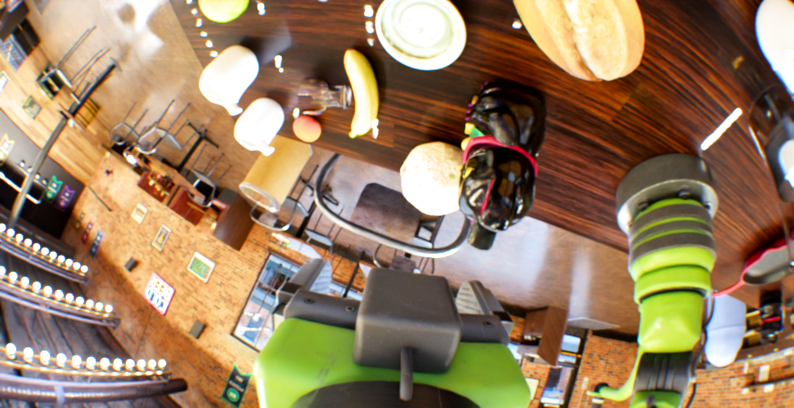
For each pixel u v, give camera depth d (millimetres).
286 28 322
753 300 284
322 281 158
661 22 130
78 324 3520
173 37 1662
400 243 773
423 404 55
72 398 1224
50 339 2164
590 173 338
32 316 2031
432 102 359
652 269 224
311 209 2977
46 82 3829
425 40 270
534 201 456
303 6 283
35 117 3793
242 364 4846
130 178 7115
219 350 4944
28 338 1505
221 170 4499
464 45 265
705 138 178
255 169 2195
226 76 340
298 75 402
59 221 5769
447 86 326
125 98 3385
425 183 375
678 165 215
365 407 54
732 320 804
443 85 327
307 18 298
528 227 2291
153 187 6160
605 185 341
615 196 348
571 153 327
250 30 340
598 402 382
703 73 131
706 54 115
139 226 6295
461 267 4012
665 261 205
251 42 362
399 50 285
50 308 2827
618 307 3211
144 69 2278
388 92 373
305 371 70
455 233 2999
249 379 4674
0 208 2039
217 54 409
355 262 5999
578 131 291
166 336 4935
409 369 64
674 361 149
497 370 77
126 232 6184
